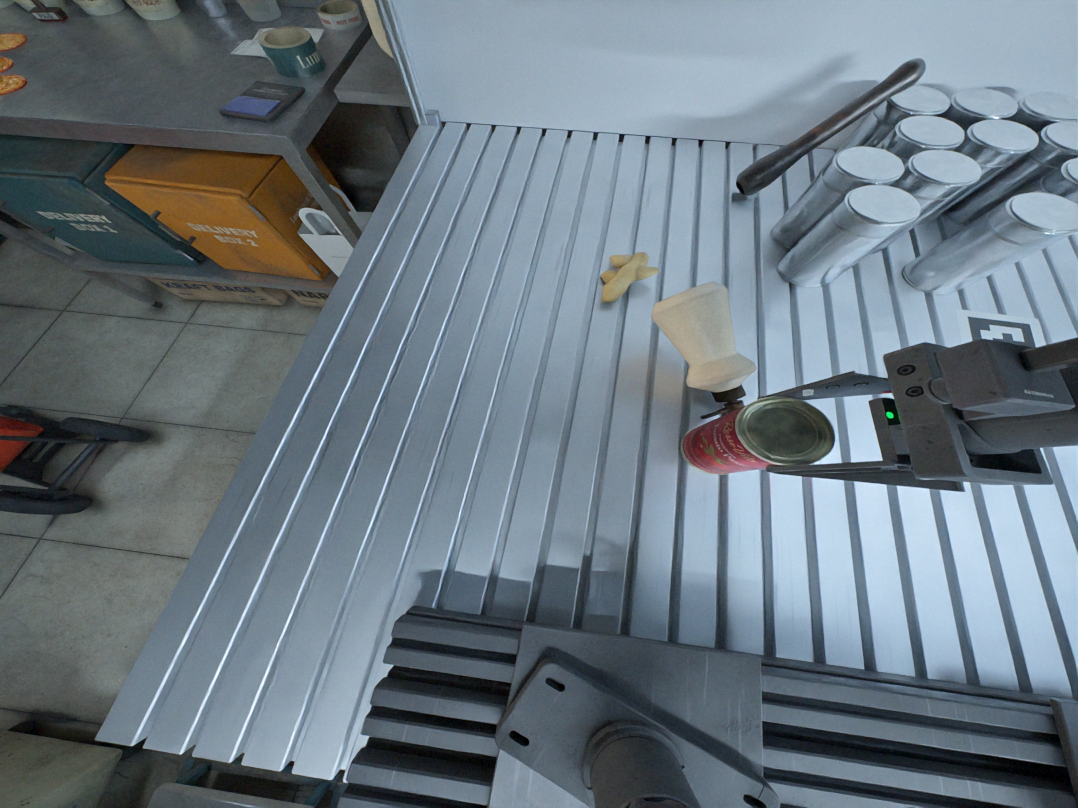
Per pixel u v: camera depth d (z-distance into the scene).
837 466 0.216
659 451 0.363
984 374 0.131
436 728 0.249
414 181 0.522
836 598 0.312
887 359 0.201
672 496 0.346
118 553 1.161
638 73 0.472
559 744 0.233
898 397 0.193
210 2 0.763
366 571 0.322
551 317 0.439
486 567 0.323
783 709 0.251
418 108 0.537
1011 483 0.182
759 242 0.471
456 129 0.558
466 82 0.508
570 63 0.470
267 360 1.428
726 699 0.249
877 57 0.427
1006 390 0.126
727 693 0.250
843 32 0.410
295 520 0.351
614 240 0.470
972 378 0.134
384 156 1.160
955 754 0.263
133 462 1.275
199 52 0.734
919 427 0.182
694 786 0.225
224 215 0.933
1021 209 0.342
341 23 0.753
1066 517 0.342
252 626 0.307
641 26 0.426
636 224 0.496
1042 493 0.345
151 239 1.093
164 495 1.230
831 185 0.380
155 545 1.170
